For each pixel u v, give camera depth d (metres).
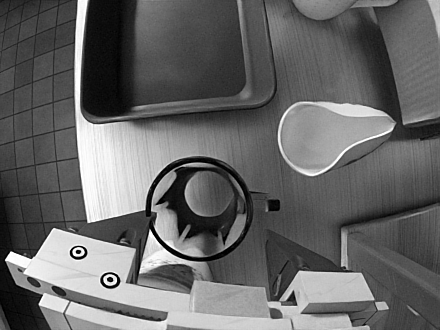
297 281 0.119
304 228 0.256
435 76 0.167
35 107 1.211
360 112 0.204
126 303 0.085
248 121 0.257
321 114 0.245
